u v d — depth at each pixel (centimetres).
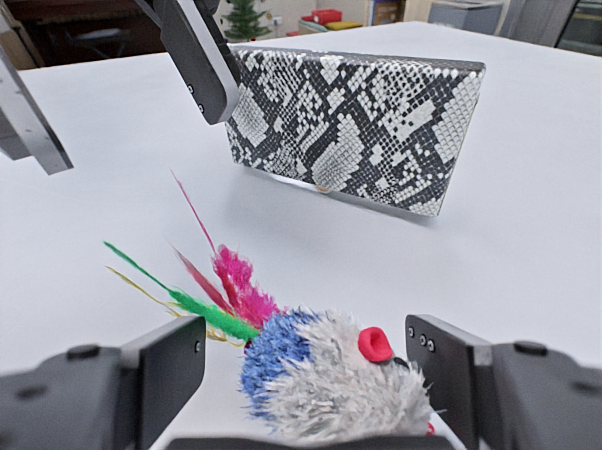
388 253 19.9
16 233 23.2
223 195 25.8
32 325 17.0
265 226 22.5
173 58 10.8
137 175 29.0
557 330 15.4
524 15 151.7
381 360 7.3
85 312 17.5
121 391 5.4
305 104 19.8
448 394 6.8
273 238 21.5
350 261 19.5
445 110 15.8
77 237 22.5
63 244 22.0
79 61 320.0
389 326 16.0
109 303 17.9
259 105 21.8
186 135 35.3
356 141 19.6
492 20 159.3
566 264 18.5
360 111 18.2
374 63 16.3
